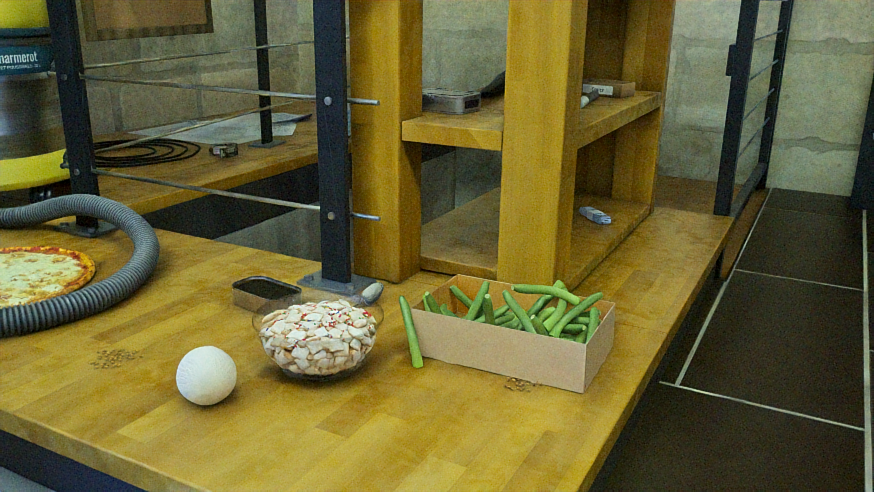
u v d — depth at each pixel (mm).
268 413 806
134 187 1726
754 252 1790
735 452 998
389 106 1095
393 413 810
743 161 2444
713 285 1580
